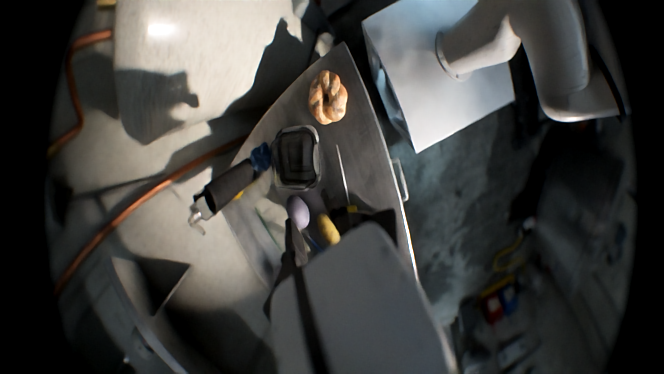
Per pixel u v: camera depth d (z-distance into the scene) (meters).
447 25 0.189
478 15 0.078
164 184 0.209
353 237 0.099
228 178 0.310
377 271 0.074
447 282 1.474
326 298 0.075
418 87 0.289
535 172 0.607
